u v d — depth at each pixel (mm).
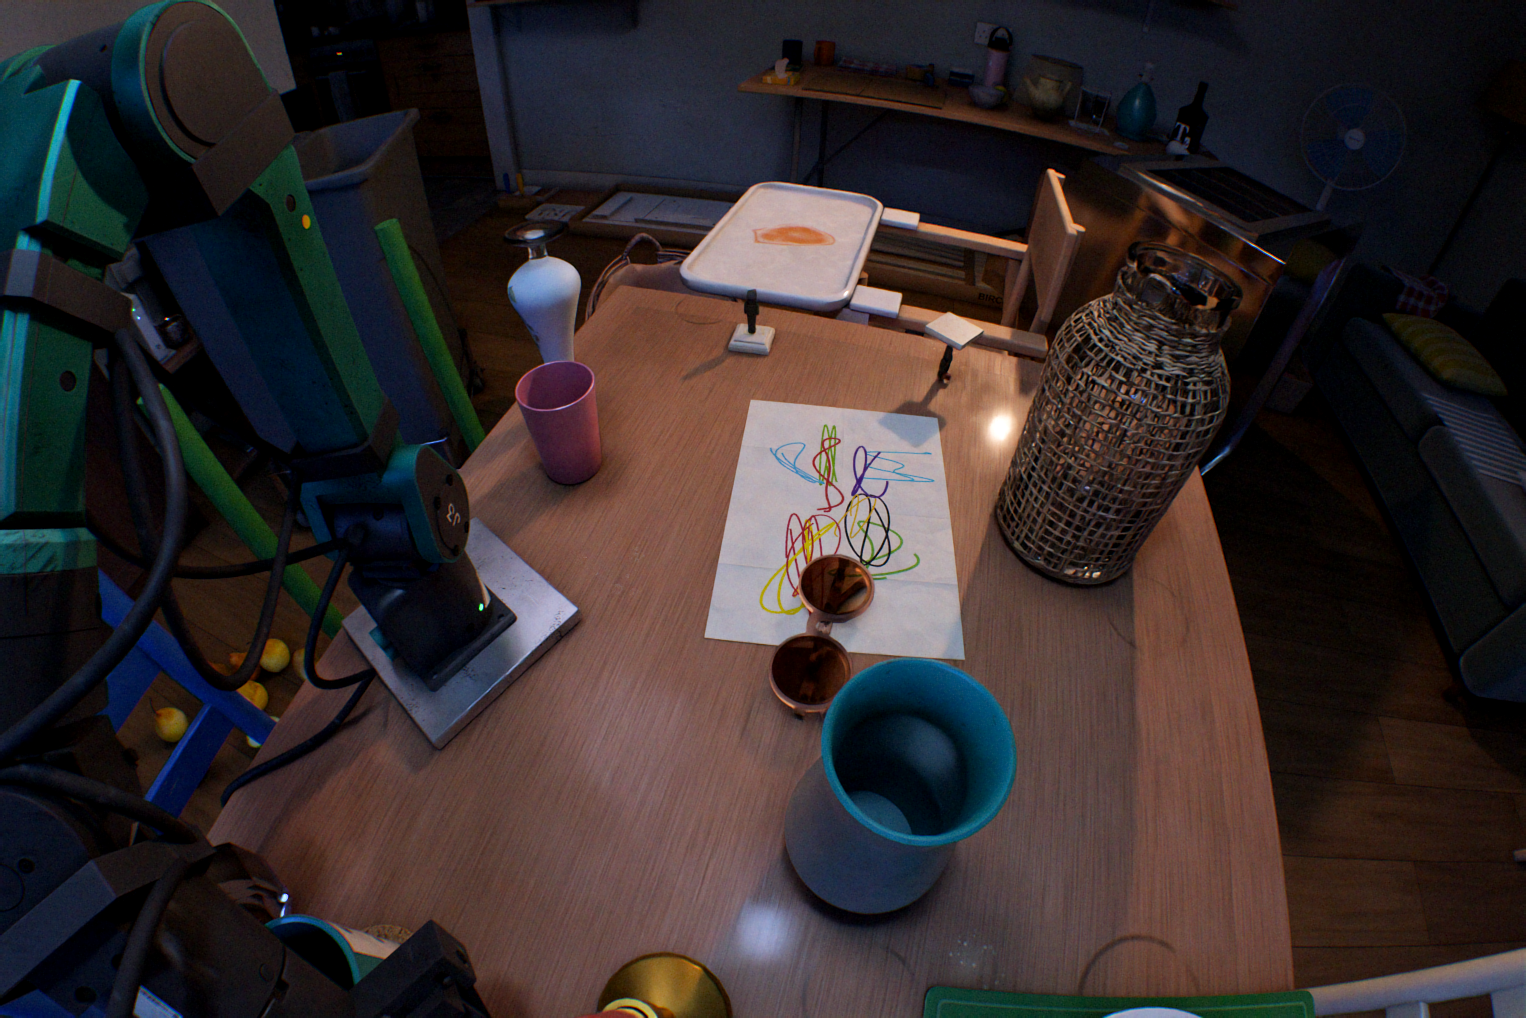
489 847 356
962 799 284
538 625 465
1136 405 403
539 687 444
